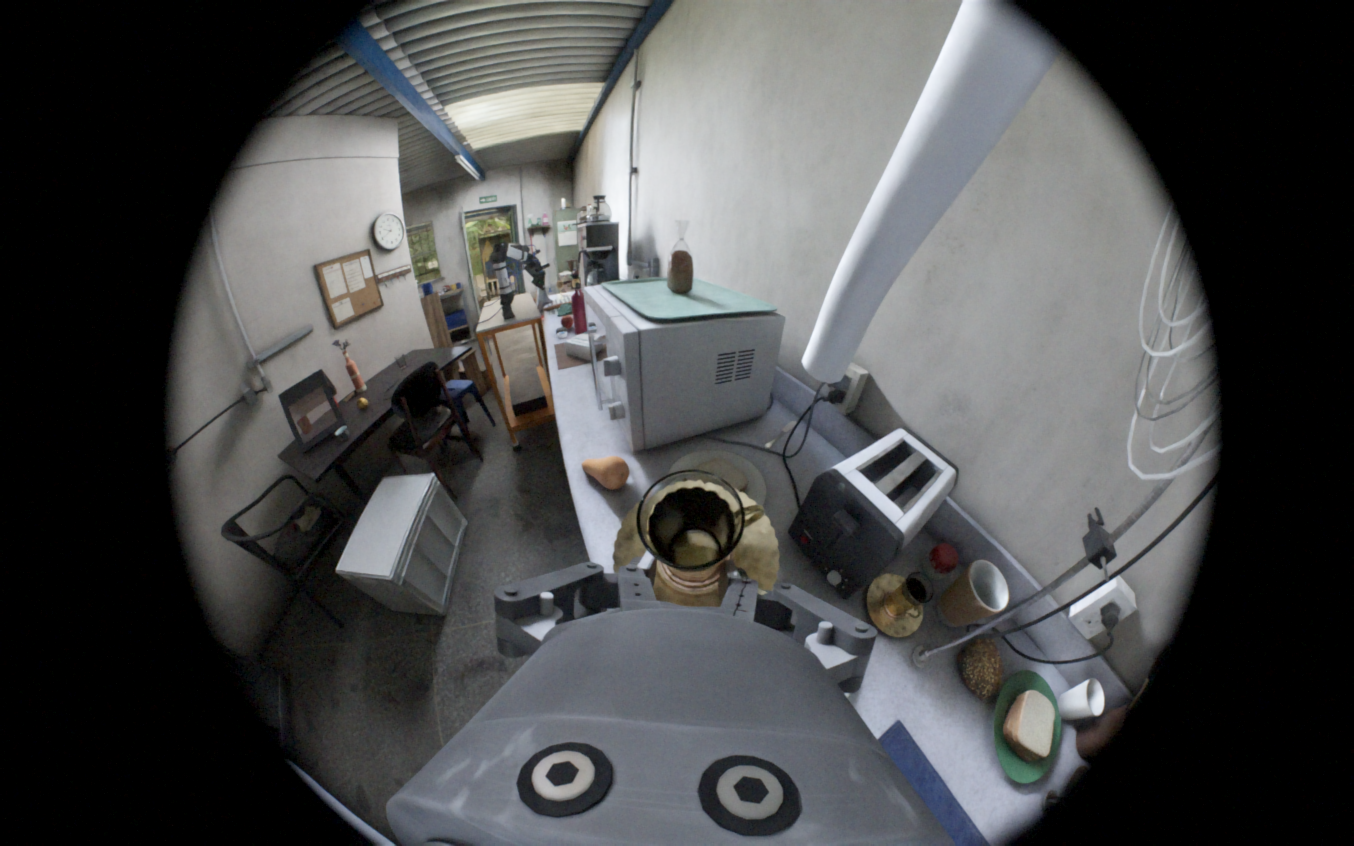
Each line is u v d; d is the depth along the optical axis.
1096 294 0.141
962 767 0.121
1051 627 0.205
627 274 2.026
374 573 0.635
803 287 0.695
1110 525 0.147
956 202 0.292
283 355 0.622
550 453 1.895
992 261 0.281
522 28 0.519
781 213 0.665
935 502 0.342
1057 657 0.172
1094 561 0.091
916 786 0.126
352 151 0.582
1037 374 0.263
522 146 2.427
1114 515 0.142
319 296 0.791
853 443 0.661
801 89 0.416
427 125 0.931
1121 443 0.138
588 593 0.113
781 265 0.737
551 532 1.402
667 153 1.060
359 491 1.032
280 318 0.557
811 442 0.738
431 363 1.224
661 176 1.177
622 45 0.908
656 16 0.610
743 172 0.721
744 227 0.814
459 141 1.594
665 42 0.705
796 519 0.472
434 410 1.473
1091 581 0.160
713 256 1.014
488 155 2.291
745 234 0.822
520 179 3.250
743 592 0.101
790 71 0.404
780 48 0.376
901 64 0.210
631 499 0.563
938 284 0.387
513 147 2.332
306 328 0.745
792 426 0.787
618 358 0.560
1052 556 0.242
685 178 1.005
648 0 0.519
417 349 1.679
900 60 0.206
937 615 0.342
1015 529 0.317
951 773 0.121
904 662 0.290
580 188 3.233
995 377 0.335
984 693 0.193
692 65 0.661
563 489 1.654
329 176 0.529
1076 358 0.196
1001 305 0.293
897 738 0.195
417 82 0.541
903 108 0.271
